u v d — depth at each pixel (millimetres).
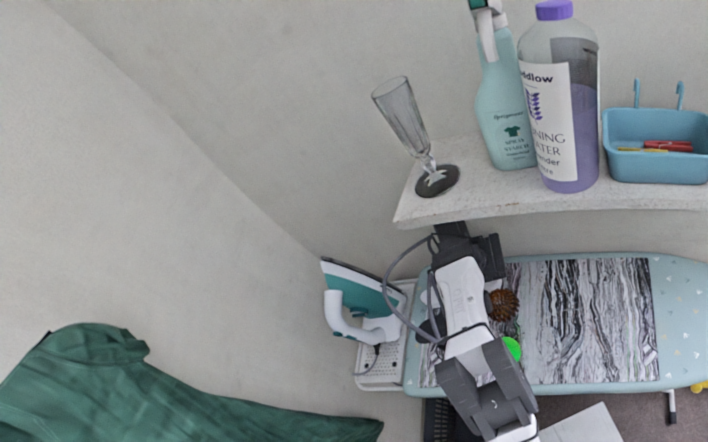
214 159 255
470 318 404
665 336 725
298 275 632
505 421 424
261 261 496
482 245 634
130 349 138
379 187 524
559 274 760
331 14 150
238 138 256
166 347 246
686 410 1549
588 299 744
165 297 231
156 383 197
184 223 239
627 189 405
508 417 420
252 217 436
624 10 258
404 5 192
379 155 447
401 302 750
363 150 425
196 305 320
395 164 478
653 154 345
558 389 698
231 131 230
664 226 729
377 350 719
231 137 242
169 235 207
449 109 392
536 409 434
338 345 816
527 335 724
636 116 381
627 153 345
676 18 265
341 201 530
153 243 171
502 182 411
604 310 737
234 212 376
